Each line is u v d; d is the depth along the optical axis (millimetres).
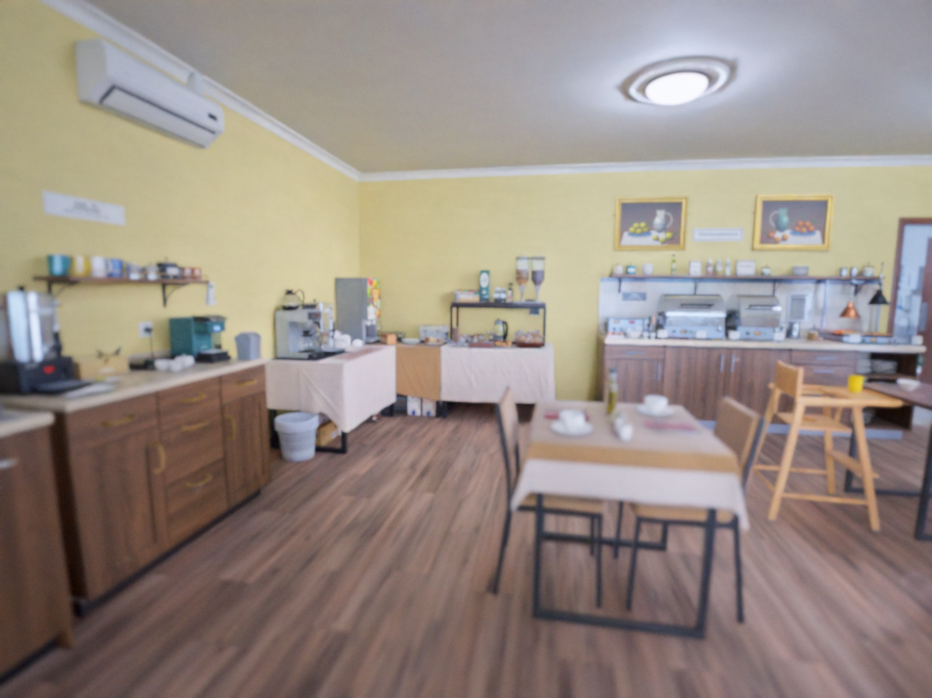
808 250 4605
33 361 1764
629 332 4394
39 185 2004
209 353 2577
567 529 2533
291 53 2609
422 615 1841
